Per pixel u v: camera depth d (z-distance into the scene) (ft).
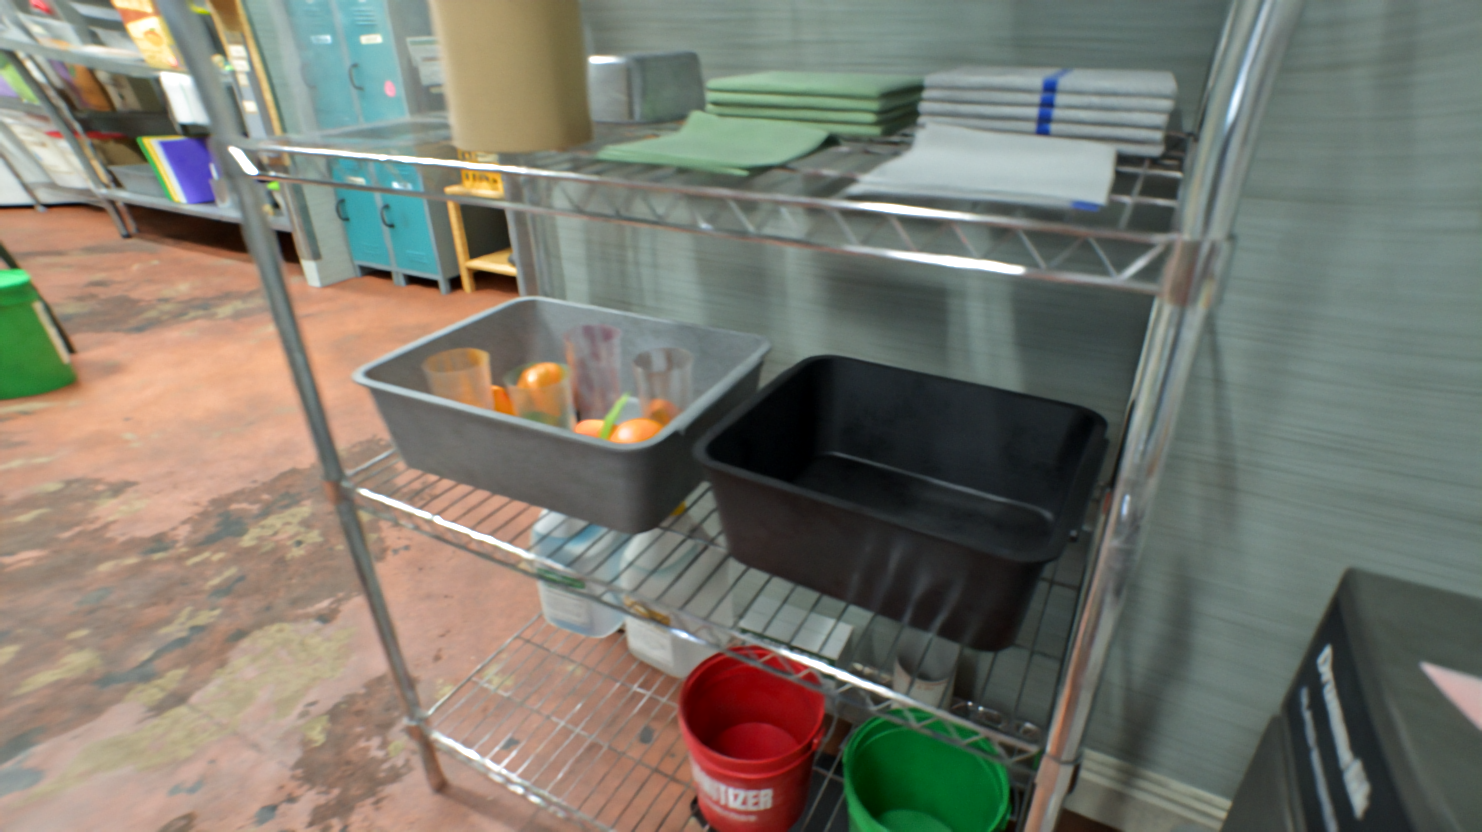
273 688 4.628
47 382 8.335
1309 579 2.863
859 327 3.307
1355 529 2.713
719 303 3.604
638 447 2.426
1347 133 2.260
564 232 3.869
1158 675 3.352
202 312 10.639
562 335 3.709
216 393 8.309
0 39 12.494
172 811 3.951
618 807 3.924
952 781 3.149
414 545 5.880
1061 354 2.946
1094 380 2.929
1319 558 2.813
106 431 7.567
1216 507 2.915
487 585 5.459
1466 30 2.110
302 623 5.128
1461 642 1.178
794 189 3.173
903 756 3.188
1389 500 2.625
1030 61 2.564
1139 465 1.473
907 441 2.991
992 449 2.827
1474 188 2.212
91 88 14.041
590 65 2.627
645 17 3.154
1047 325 2.923
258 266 2.637
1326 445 2.639
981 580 2.042
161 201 13.166
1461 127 2.174
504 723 4.397
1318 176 2.329
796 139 2.008
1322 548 2.793
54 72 13.842
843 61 2.856
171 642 4.985
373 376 3.023
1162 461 1.463
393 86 9.801
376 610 3.403
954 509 2.827
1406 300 2.366
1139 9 2.357
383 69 9.759
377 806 3.929
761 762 2.878
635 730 4.346
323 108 10.618
